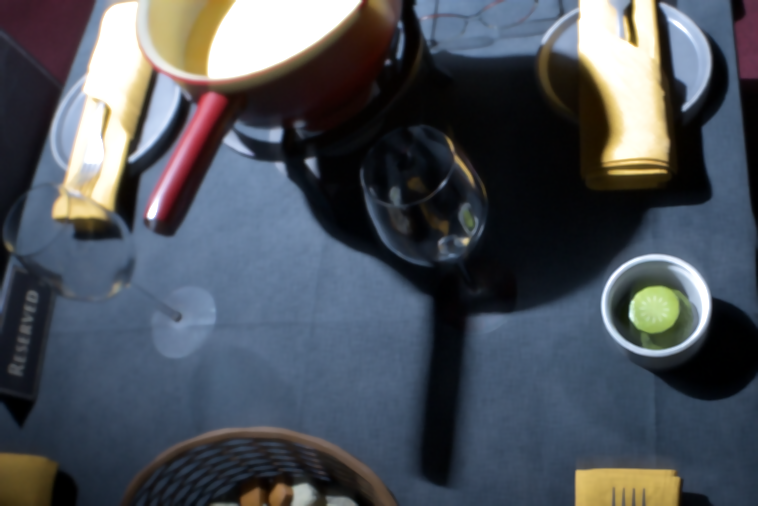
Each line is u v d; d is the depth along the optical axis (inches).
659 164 25.34
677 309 23.99
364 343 26.12
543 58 28.46
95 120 28.79
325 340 26.31
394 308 26.42
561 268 26.26
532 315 25.83
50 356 27.37
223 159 29.34
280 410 25.66
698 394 24.45
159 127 29.76
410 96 28.34
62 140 30.25
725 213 26.34
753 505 23.19
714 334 25.02
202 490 24.06
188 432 25.75
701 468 23.71
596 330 25.45
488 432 24.72
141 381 26.58
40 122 39.39
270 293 27.13
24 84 37.95
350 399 25.53
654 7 28.30
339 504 23.68
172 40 22.60
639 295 24.24
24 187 38.61
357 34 20.80
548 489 23.97
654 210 26.62
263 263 27.56
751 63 63.48
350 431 25.18
